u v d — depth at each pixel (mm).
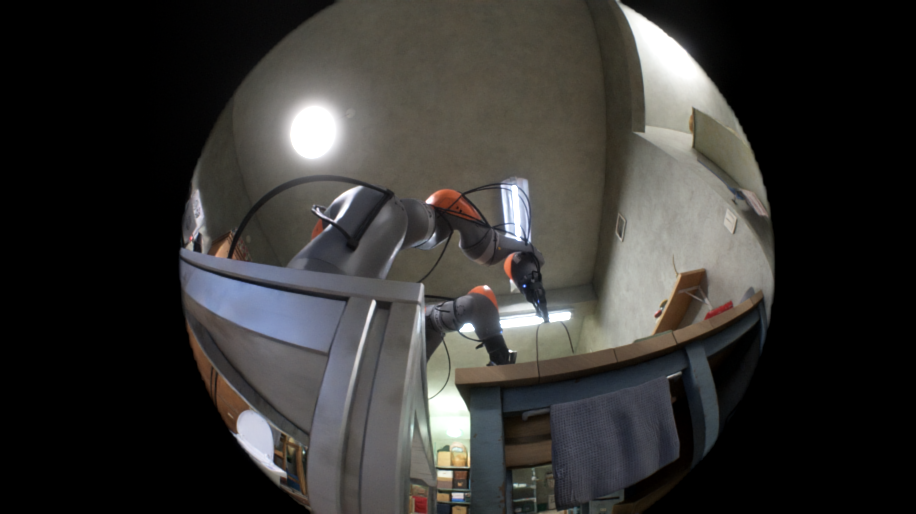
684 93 1374
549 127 1935
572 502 286
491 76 1675
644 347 521
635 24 997
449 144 2038
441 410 5509
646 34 1045
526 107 1836
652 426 366
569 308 2902
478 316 978
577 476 331
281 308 123
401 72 1619
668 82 1359
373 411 93
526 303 2963
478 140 2020
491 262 999
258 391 310
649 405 405
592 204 2375
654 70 1323
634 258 1856
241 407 1177
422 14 1269
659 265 1481
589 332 3211
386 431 87
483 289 1039
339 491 60
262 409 319
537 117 1886
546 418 530
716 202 808
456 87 1732
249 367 236
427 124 1922
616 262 2229
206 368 849
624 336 2116
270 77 1314
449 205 875
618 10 786
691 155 1148
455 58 1571
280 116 1667
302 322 120
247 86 1209
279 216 2365
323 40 1249
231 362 248
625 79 1292
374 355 120
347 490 65
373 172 2161
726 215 730
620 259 2133
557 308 2902
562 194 2320
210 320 107
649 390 428
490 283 2994
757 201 570
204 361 855
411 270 2868
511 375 539
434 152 2078
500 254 989
